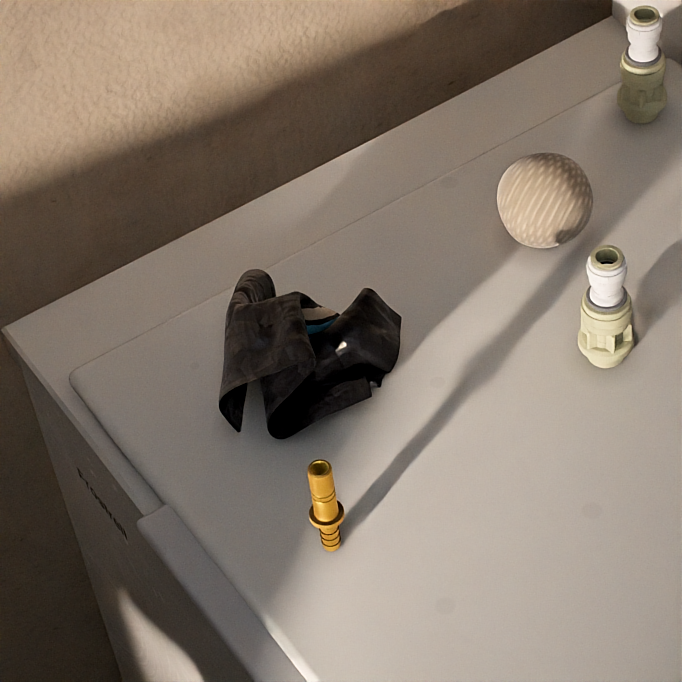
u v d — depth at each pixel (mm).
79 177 1579
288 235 1444
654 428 1258
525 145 1459
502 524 1215
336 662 1156
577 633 1154
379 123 1749
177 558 1225
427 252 1390
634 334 1316
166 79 1569
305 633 1172
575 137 1460
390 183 1473
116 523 1386
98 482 1373
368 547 1212
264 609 1187
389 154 1496
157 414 1306
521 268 1370
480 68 1784
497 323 1335
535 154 1355
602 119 1472
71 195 1586
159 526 1244
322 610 1183
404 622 1171
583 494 1226
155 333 1358
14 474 1751
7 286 1606
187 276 1423
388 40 1691
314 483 1159
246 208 1469
